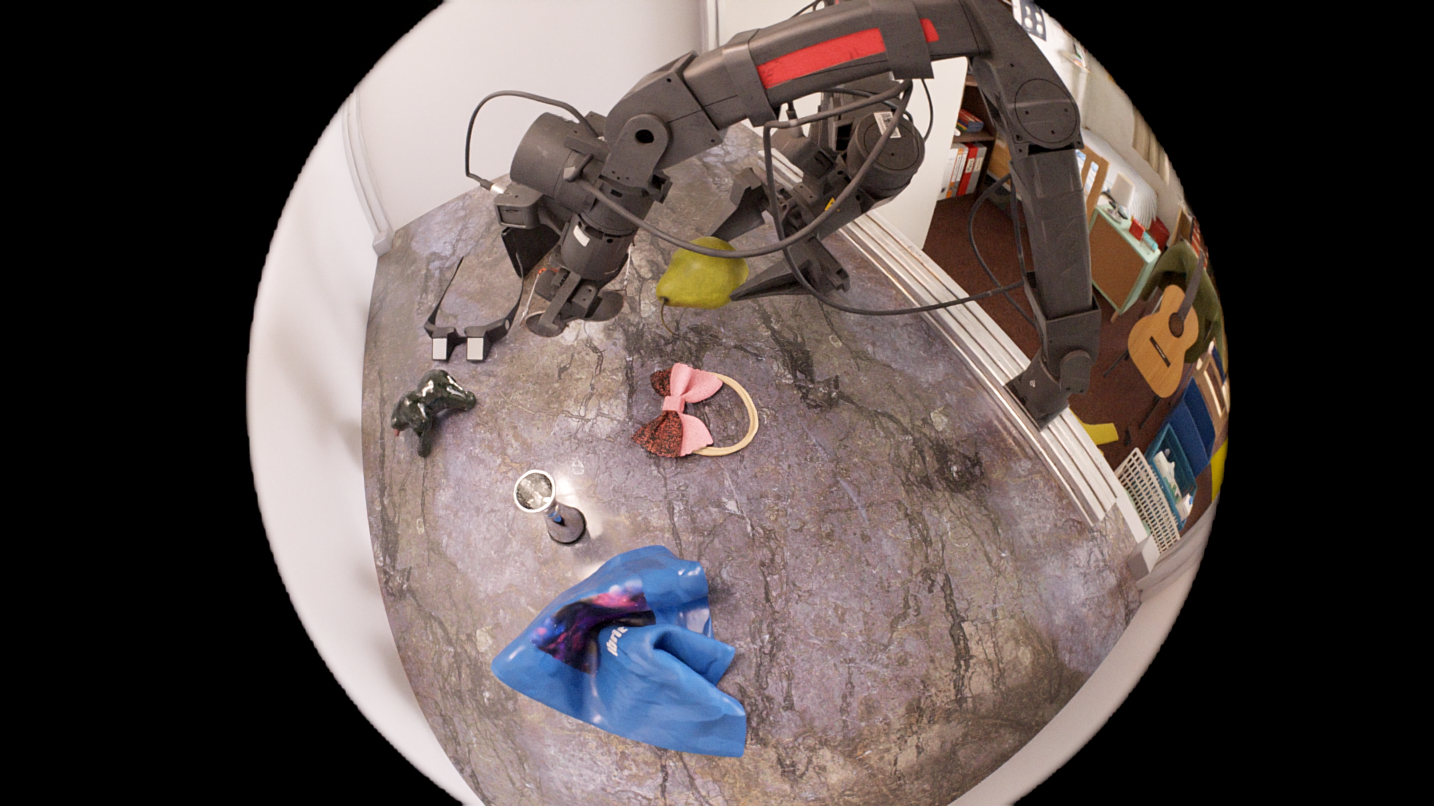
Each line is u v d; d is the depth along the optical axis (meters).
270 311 0.259
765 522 0.443
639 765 0.309
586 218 0.342
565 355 0.556
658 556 0.386
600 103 0.819
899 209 1.676
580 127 0.291
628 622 0.385
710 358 0.550
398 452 0.479
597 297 0.422
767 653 0.374
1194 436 1.170
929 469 0.469
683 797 0.291
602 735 0.325
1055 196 0.252
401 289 0.648
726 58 0.226
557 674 0.321
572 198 0.319
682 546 0.430
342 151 0.481
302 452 0.312
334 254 0.492
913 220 1.767
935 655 0.362
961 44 0.185
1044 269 0.312
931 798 0.269
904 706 0.337
